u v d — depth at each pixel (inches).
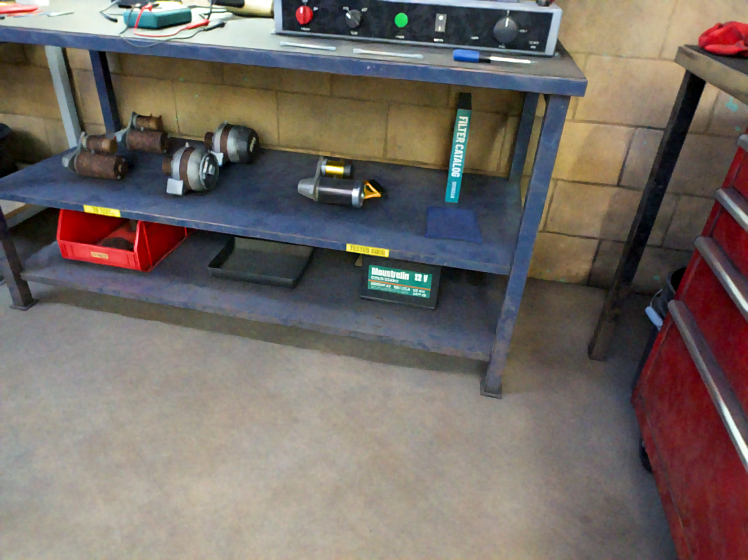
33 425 51.31
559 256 77.17
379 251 52.67
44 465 47.51
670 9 59.20
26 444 49.36
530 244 48.03
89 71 78.15
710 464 34.45
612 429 54.64
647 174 68.72
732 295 33.20
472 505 46.22
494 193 66.23
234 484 46.82
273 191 63.25
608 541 43.96
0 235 61.83
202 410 54.05
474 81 40.86
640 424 46.90
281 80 72.65
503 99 67.78
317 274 68.49
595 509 46.49
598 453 51.86
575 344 66.58
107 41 45.51
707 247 37.89
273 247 72.02
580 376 61.44
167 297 62.37
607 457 51.49
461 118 57.92
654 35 60.77
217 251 72.31
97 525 42.91
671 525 38.39
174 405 54.44
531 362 63.15
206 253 71.69
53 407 53.39
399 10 46.87
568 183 71.48
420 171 71.66
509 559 42.21
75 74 78.91
